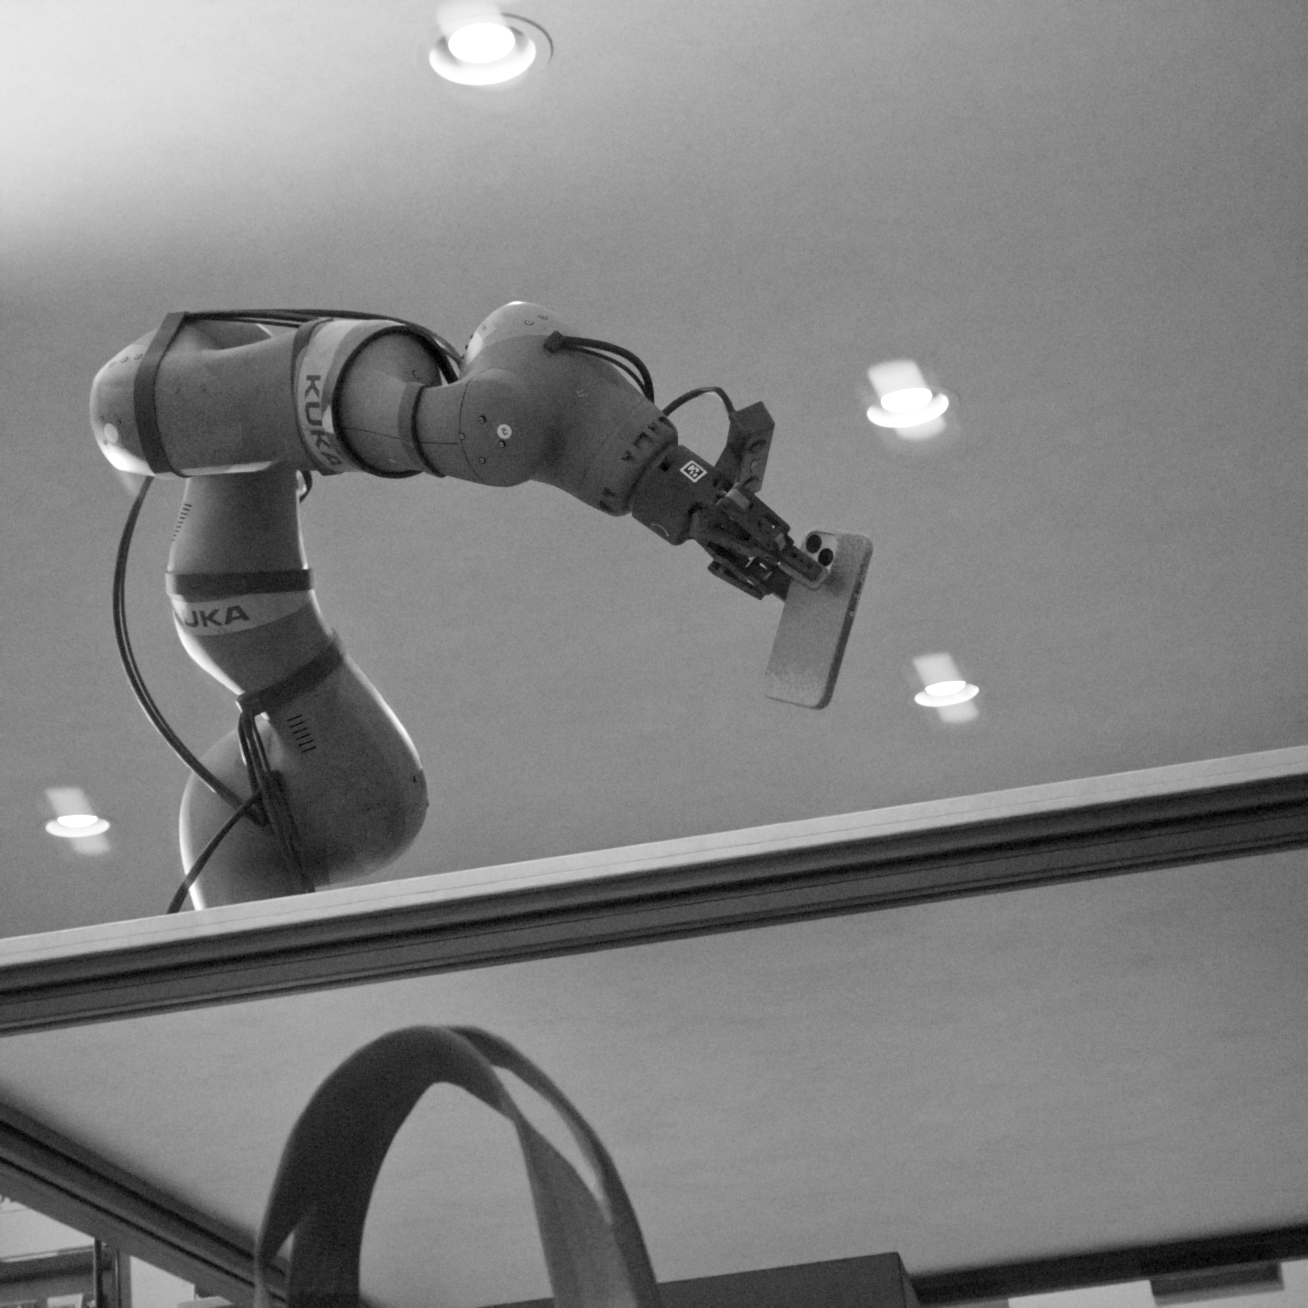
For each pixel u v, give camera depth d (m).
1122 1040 2.298
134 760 6.478
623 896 1.715
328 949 1.739
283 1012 1.927
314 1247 0.947
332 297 4.563
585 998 1.981
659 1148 2.505
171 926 1.746
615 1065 2.184
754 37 3.997
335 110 4.055
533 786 6.959
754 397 5.071
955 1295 3.396
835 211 4.481
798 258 4.611
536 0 3.856
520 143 4.191
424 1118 2.287
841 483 5.463
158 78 3.932
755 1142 2.527
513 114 4.116
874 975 2.009
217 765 2.655
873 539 5.739
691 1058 2.190
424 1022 1.995
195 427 2.450
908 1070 2.316
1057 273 4.756
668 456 2.307
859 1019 2.130
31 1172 2.179
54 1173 2.171
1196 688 6.813
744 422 2.295
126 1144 2.257
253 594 2.569
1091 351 5.046
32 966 1.758
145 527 5.306
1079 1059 2.348
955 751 7.061
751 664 6.332
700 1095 2.319
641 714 6.559
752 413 2.299
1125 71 4.187
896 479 5.474
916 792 7.339
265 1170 2.410
